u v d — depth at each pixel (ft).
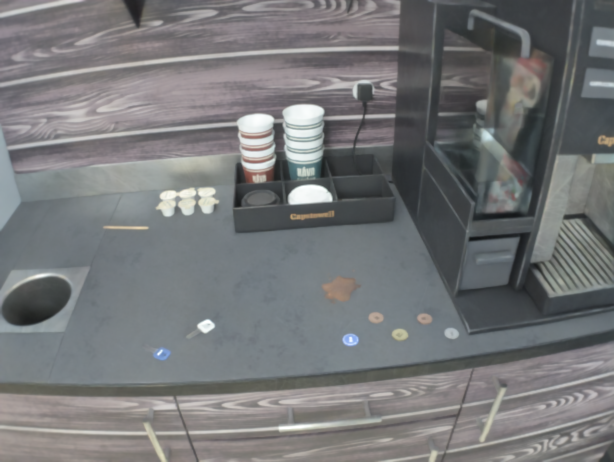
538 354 2.443
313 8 3.296
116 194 3.899
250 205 3.363
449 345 2.447
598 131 2.189
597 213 2.882
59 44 3.212
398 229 3.368
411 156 3.348
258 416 2.623
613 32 1.894
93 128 3.607
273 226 3.367
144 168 3.821
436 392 2.663
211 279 2.955
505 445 3.151
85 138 3.643
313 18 3.336
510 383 2.714
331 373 2.340
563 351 2.464
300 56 3.482
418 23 2.881
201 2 3.193
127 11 3.159
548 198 2.383
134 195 3.873
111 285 2.911
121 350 2.454
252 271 3.015
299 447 2.839
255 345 2.493
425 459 3.096
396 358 2.392
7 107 3.408
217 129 3.730
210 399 2.508
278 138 3.821
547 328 2.498
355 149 3.912
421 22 2.822
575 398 2.944
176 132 3.707
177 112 3.620
